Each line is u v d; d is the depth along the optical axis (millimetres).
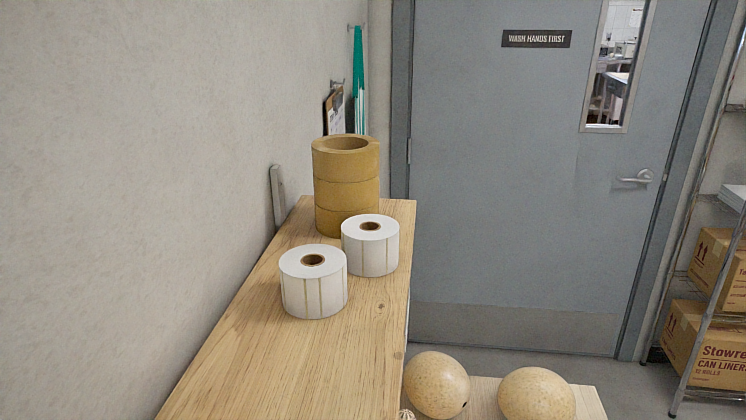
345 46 1405
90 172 363
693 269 2060
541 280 2272
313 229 791
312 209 864
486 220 2173
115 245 396
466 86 1934
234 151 631
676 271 2171
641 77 1846
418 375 952
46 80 317
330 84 1218
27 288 310
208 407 452
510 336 2428
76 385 359
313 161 743
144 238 437
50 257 328
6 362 297
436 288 2358
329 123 1162
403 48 1883
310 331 553
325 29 1133
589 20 1783
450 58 1895
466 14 1821
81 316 361
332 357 514
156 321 463
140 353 439
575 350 2419
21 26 297
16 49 294
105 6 371
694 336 1988
